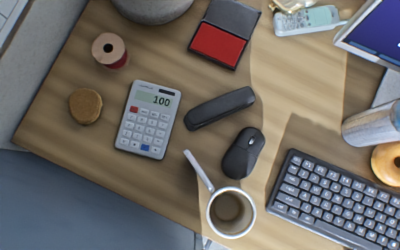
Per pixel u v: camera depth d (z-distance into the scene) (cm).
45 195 51.9
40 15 65.0
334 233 67.1
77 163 71.5
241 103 68.3
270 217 69.5
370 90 73.4
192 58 74.8
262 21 76.0
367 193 67.7
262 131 72.2
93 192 71.4
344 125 70.6
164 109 71.3
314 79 73.9
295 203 67.9
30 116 73.1
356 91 73.4
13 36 58.6
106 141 72.2
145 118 71.0
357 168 70.9
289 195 68.3
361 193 68.3
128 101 71.7
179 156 71.6
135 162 71.4
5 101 66.6
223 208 69.3
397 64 59.0
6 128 71.0
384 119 55.3
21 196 45.9
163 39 75.6
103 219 53.9
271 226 69.3
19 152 76.9
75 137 72.3
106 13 76.6
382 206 67.4
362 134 63.6
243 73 74.2
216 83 73.9
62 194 57.4
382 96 72.0
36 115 73.1
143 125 71.1
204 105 67.3
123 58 72.6
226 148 71.8
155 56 75.0
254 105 73.1
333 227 67.2
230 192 67.6
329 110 72.8
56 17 70.2
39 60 71.3
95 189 75.8
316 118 72.6
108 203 67.6
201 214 69.7
